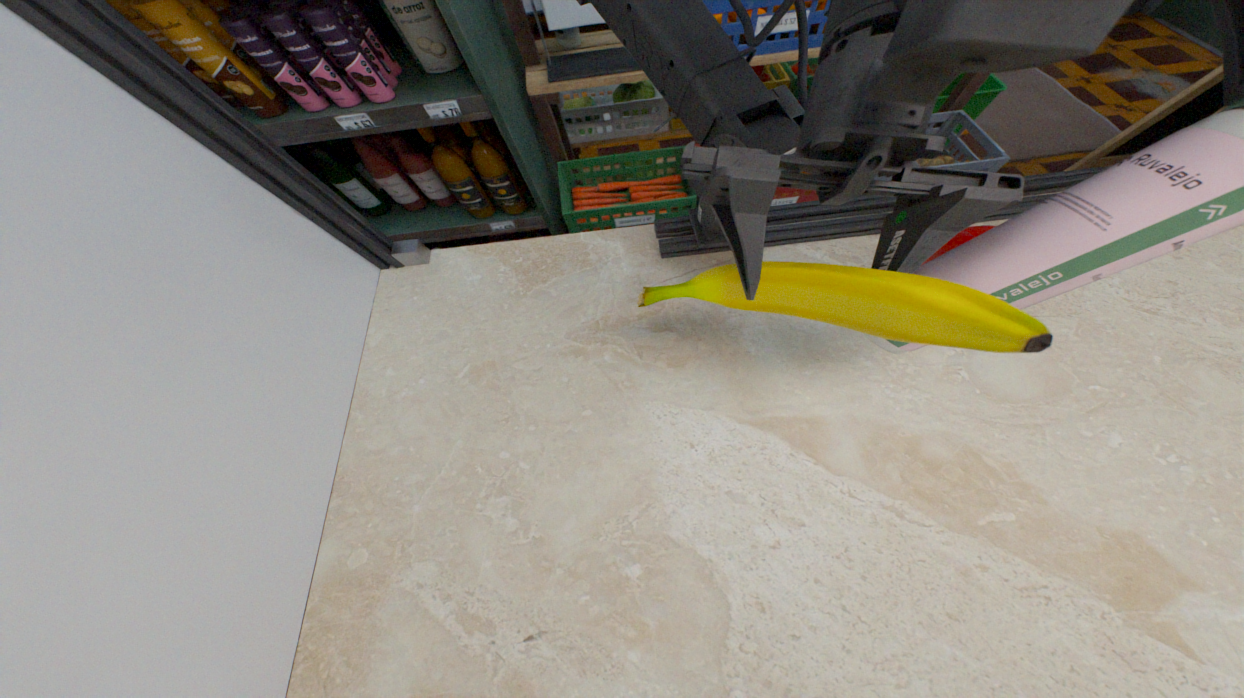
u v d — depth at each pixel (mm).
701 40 277
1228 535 268
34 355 186
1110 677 239
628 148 1832
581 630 272
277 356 307
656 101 1216
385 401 371
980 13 101
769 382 349
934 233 190
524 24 860
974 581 268
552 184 1162
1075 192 179
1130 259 174
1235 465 288
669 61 284
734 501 304
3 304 179
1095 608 255
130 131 240
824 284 194
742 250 222
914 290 157
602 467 325
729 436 329
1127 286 366
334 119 703
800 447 320
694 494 309
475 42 643
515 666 265
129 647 199
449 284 434
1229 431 299
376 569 301
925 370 342
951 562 274
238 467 265
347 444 353
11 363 179
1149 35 1927
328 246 381
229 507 255
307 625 287
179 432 236
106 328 212
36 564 175
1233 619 247
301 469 310
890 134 166
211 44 595
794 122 281
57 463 187
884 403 331
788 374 351
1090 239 173
